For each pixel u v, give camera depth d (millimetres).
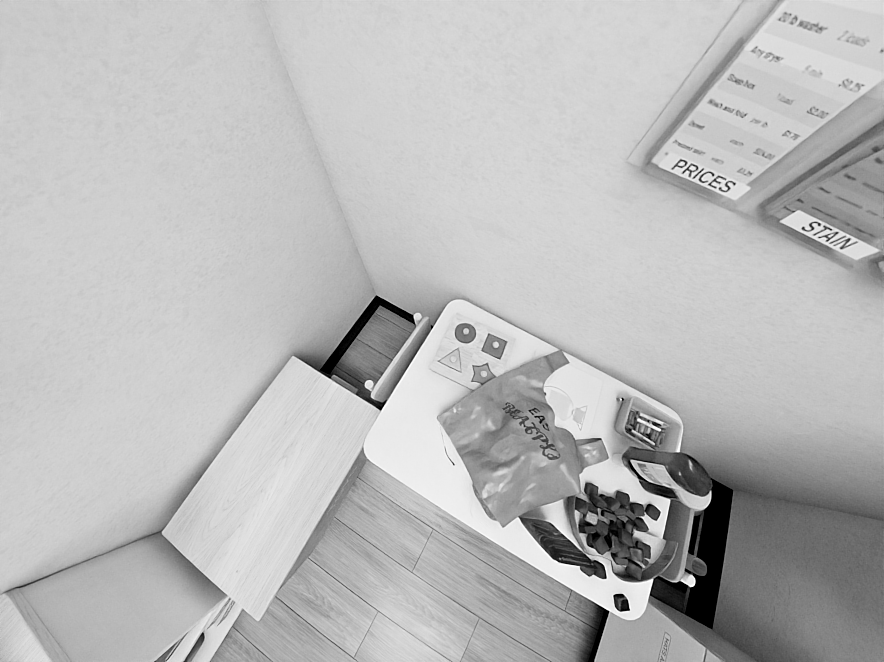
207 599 564
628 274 411
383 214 637
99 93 246
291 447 711
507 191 403
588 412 646
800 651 572
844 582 568
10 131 206
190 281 446
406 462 592
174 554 614
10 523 332
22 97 203
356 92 386
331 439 723
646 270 387
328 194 648
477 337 704
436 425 627
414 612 851
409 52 302
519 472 512
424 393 656
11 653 327
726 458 751
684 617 731
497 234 494
